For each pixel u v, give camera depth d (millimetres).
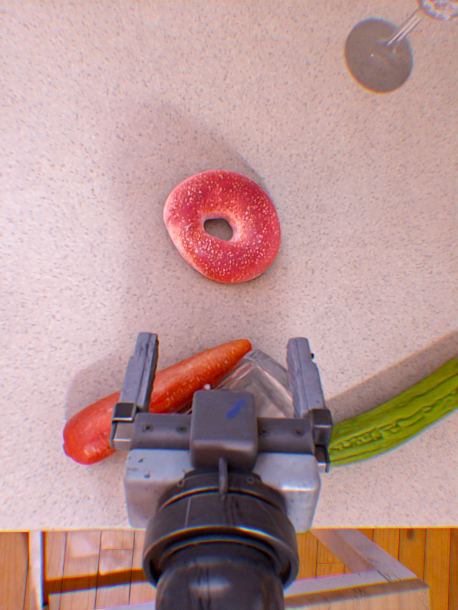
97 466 387
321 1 448
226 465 189
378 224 450
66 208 391
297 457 204
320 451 232
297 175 435
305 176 436
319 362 431
